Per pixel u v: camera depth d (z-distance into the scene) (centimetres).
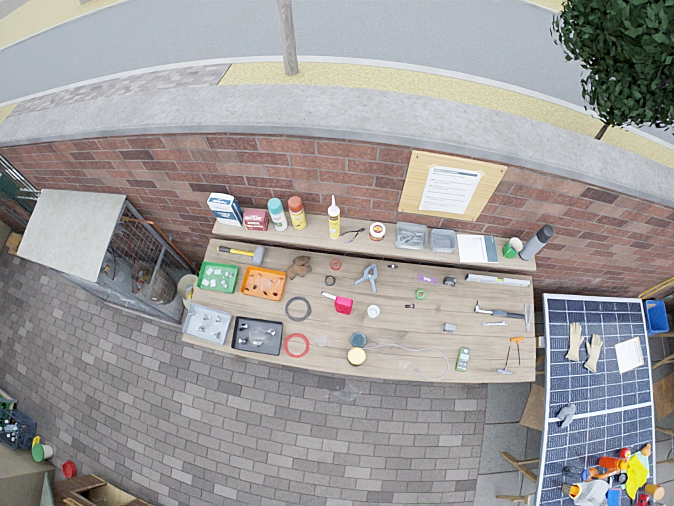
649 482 108.7
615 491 110.8
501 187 120.4
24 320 243.4
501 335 164.1
